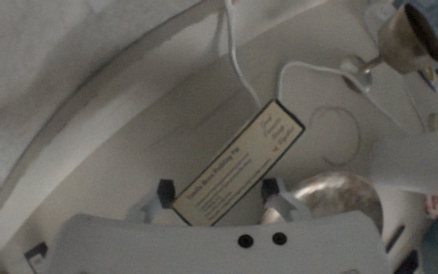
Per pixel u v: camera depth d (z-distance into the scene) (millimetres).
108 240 85
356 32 235
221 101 225
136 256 80
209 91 226
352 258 72
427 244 180
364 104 224
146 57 140
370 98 215
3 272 182
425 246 185
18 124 105
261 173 130
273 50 231
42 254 191
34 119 118
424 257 186
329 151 219
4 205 128
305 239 87
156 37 139
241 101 225
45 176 169
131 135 223
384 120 222
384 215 209
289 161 219
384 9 229
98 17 94
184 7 139
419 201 209
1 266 195
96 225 92
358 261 69
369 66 191
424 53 93
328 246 81
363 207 209
